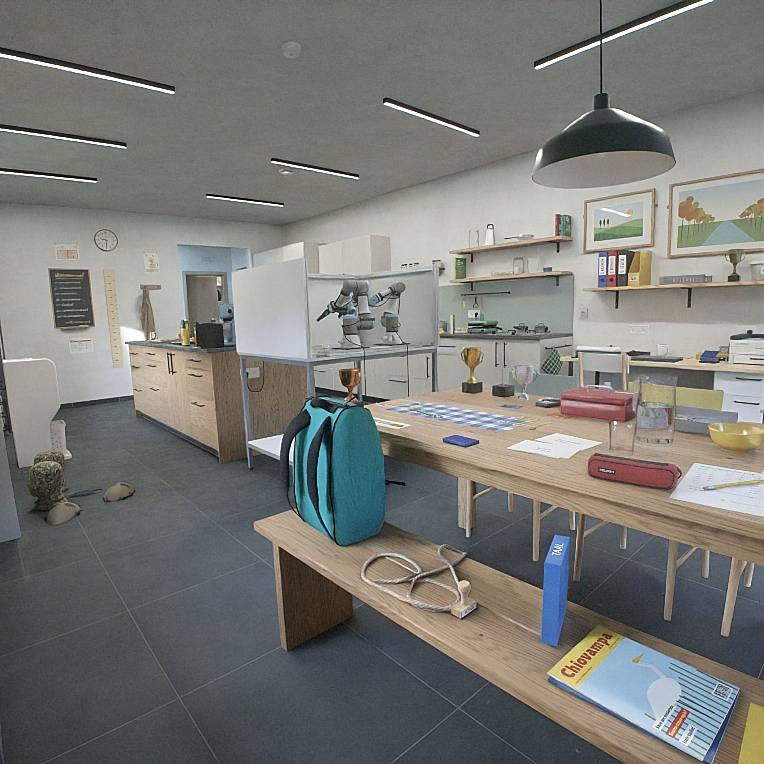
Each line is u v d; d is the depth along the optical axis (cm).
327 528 149.0
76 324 643.4
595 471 113.9
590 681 88.1
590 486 112.2
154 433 489.1
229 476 351.3
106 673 153.7
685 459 126.2
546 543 236.7
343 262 661.5
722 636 161.8
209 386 379.7
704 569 198.4
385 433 166.6
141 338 702.8
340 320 411.5
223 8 230.5
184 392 427.1
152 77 296.0
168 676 152.8
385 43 270.1
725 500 98.4
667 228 387.2
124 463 388.3
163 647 167.1
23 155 417.9
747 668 145.8
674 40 265.7
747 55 279.1
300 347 284.6
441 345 512.0
